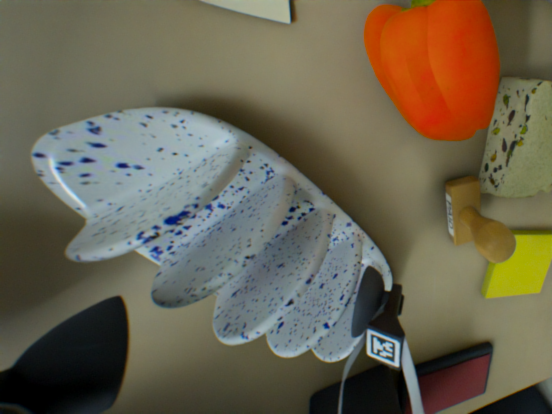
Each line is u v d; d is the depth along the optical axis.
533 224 0.343
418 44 0.163
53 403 0.137
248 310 0.175
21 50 0.170
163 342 0.233
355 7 0.203
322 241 0.189
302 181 0.208
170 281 0.168
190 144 0.181
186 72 0.183
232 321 0.176
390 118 0.237
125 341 0.139
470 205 0.275
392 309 0.173
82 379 0.136
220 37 0.183
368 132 0.234
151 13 0.173
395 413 0.282
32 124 0.178
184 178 0.176
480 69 0.171
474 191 0.272
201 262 0.168
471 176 0.278
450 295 0.331
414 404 0.140
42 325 0.209
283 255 0.200
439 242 0.299
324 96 0.214
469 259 0.323
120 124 0.168
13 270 0.196
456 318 0.347
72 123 0.167
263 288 0.184
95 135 0.168
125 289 0.213
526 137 0.250
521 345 0.416
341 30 0.204
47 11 0.168
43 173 0.169
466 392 0.381
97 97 0.178
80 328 0.140
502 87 0.260
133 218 0.158
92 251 0.144
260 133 0.207
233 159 0.169
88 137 0.167
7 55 0.170
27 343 0.211
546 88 0.235
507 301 0.372
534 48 0.265
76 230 0.195
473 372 0.373
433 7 0.162
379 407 0.287
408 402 0.344
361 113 0.227
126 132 0.170
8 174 0.182
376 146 0.240
